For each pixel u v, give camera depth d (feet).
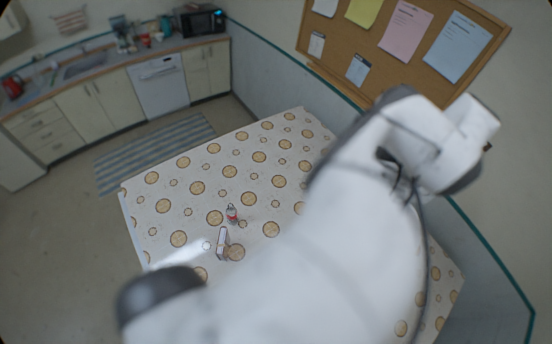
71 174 5.646
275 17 4.559
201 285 0.573
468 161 0.624
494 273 2.571
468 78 2.027
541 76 1.276
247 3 5.116
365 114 0.703
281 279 0.312
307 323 0.258
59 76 4.319
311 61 4.404
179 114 7.971
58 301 3.532
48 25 3.545
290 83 5.419
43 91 3.871
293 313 0.268
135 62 5.236
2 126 3.384
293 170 3.641
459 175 0.643
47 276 3.765
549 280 1.673
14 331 2.600
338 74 3.939
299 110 4.630
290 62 4.996
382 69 3.099
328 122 4.925
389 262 0.326
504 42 1.473
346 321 0.263
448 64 2.181
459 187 0.672
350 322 0.263
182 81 6.886
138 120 6.877
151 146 6.867
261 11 4.842
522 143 1.751
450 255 3.364
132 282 0.472
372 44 3.002
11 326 2.629
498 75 1.713
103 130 6.114
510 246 2.233
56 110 4.407
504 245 2.326
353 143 0.586
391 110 0.737
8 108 3.337
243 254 2.718
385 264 0.322
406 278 0.323
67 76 4.563
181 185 3.143
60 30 3.839
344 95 4.123
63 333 3.145
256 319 0.267
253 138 3.926
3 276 3.218
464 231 2.955
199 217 2.907
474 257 2.888
